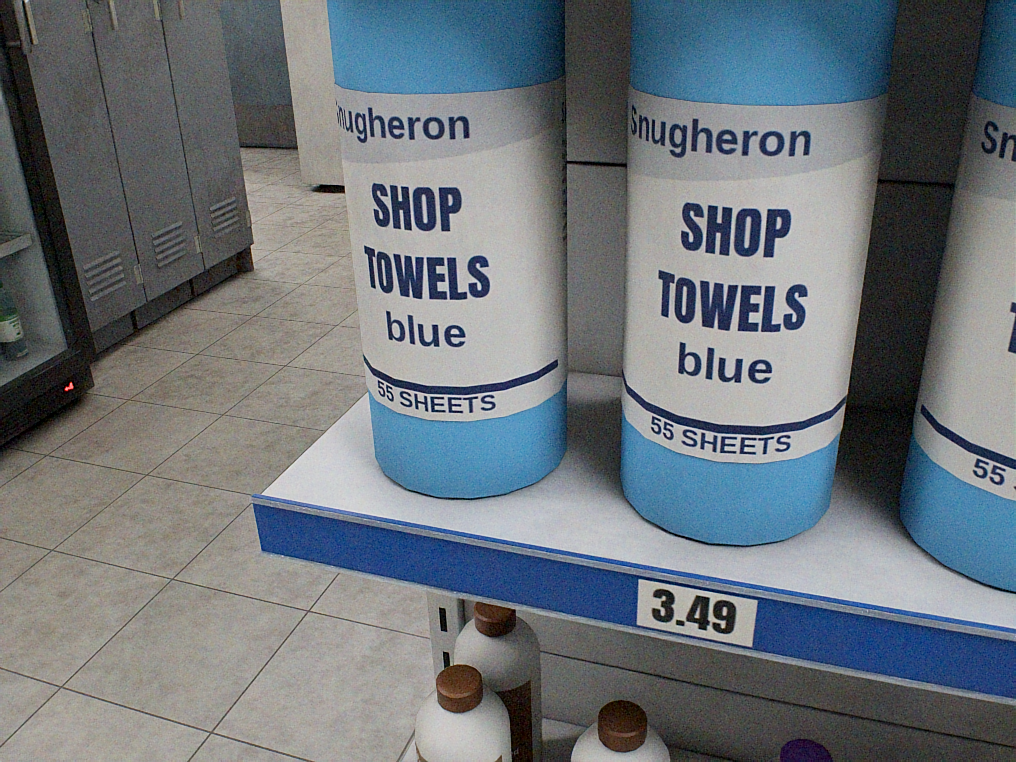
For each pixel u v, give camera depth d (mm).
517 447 504
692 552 464
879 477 520
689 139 386
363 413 606
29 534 1922
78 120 2482
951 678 417
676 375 436
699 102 377
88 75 2494
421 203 436
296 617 1673
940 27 491
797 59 359
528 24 413
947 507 435
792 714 730
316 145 4264
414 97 414
